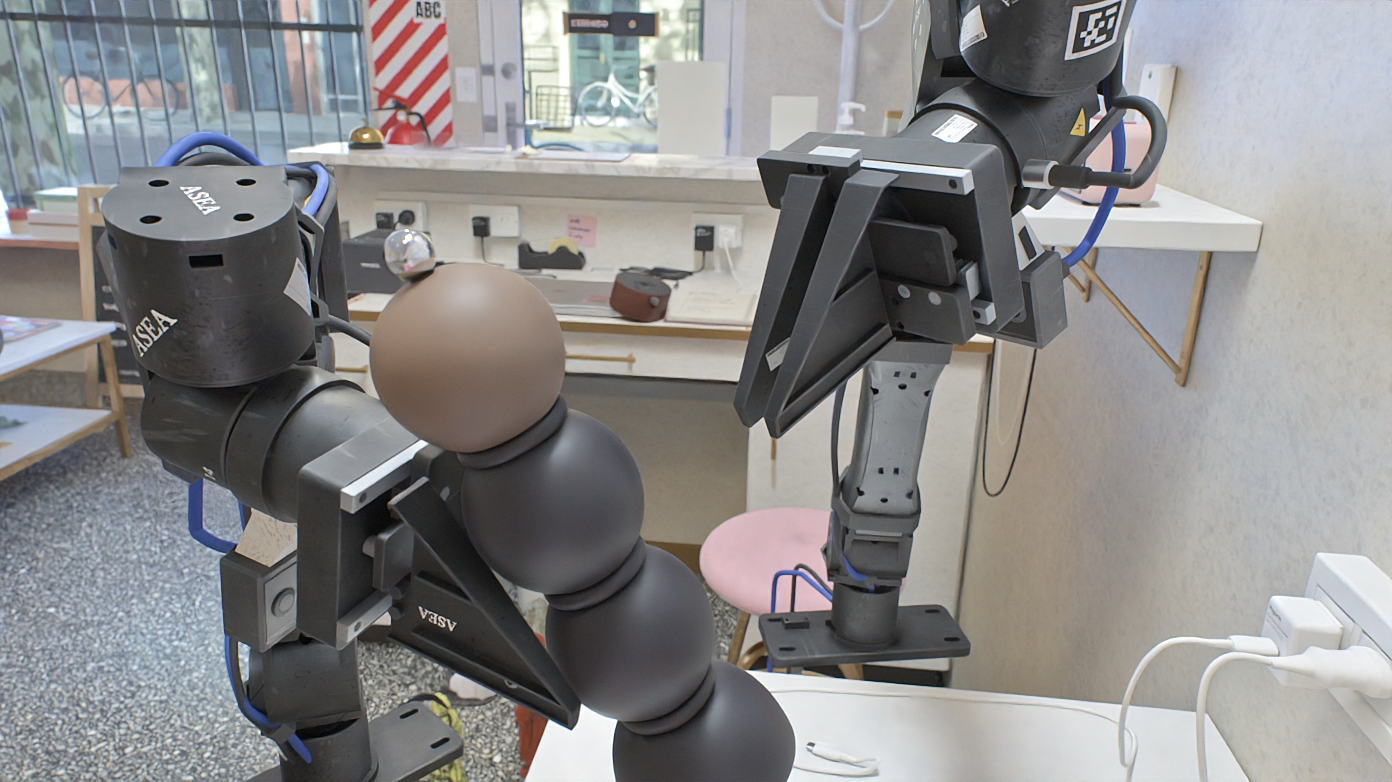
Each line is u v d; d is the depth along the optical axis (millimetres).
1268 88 801
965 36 402
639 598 337
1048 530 1364
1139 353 1050
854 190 369
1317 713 680
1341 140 690
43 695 2041
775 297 387
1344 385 667
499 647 348
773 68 3318
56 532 2702
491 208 2273
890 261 390
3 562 2547
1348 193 677
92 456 3190
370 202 2332
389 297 1978
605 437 329
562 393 2435
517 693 353
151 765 1849
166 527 2738
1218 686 828
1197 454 891
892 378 732
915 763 769
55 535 2686
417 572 351
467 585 329
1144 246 805
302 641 699
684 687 346
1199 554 876
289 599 425
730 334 1817
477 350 289
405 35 3417
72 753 1879
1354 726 638
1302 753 696
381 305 1916
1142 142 832
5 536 2677
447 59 3427
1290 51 770
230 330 348
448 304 292
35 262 3855
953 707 835
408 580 355
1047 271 449
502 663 350
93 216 3266
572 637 338
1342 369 670
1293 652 606
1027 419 1515
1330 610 617
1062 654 1269
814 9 3245
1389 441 616
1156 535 976
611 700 339
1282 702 725
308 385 378
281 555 411
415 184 2306
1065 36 372
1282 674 614
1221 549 834
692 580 356
